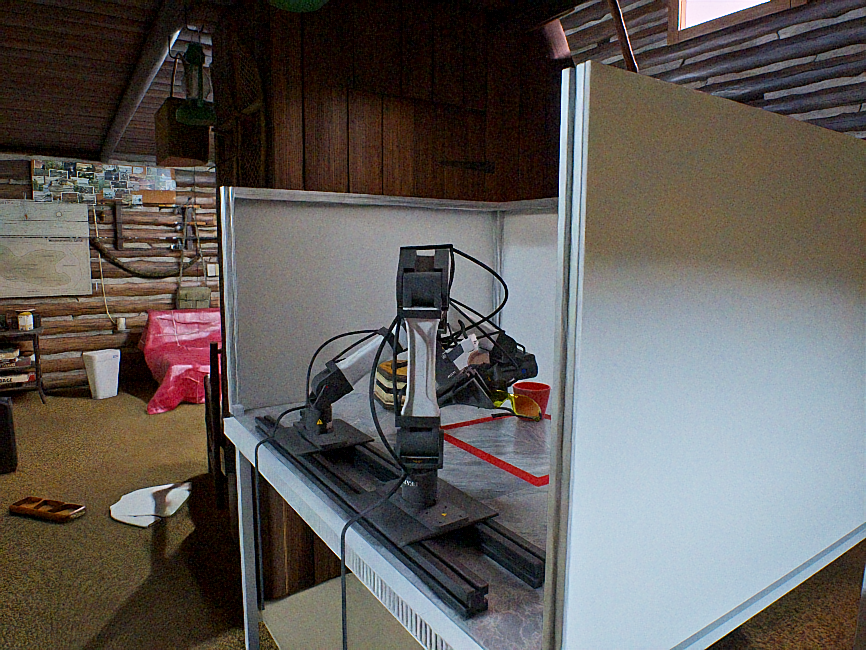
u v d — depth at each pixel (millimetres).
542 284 2044
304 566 2043
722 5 4000
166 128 2096
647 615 667
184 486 3231
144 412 4727
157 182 5685
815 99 3511
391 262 1977
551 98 2425
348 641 1653
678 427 656
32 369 5313
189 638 1987
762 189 701
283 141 1835
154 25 2166
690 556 704
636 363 600
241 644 1963
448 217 2085
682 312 635
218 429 2911
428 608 794
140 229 5699
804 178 758
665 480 654
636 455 618
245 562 1760
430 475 975
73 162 5278
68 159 5294
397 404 978
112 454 3758
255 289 1731
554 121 2448
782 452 809
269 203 1725
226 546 2619
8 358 4757
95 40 2467
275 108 1809
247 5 1968
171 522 2839
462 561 911
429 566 833
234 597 2233
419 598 817
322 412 1347
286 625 1720
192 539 2676
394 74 2019
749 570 796
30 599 2180
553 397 583
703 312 658
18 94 3327
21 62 2744
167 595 2235
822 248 809
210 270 6065
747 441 749
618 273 568
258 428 1524
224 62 2267
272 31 1776
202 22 2285
